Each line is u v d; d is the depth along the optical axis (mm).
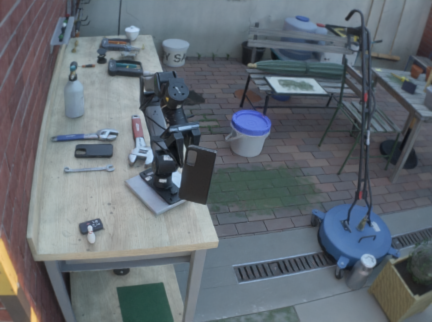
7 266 760
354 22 4748
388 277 2048
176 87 1073
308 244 2494
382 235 2424
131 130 1657
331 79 3521
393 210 2871
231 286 2165
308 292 2188
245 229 2533
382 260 2445
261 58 4797
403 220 2791
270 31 3279
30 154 1222
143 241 1204
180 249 1231
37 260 1104
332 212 2555
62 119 1655
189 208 1348
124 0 3871
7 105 885
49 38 1656
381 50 5147
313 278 2276
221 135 3330
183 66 4298
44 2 1412
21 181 1042
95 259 1294
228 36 4491
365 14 4699
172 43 4210
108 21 3977
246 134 2984
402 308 1923
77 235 1175
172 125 1123
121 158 1504
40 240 1129
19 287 838
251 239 2470
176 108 1111
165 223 1278
